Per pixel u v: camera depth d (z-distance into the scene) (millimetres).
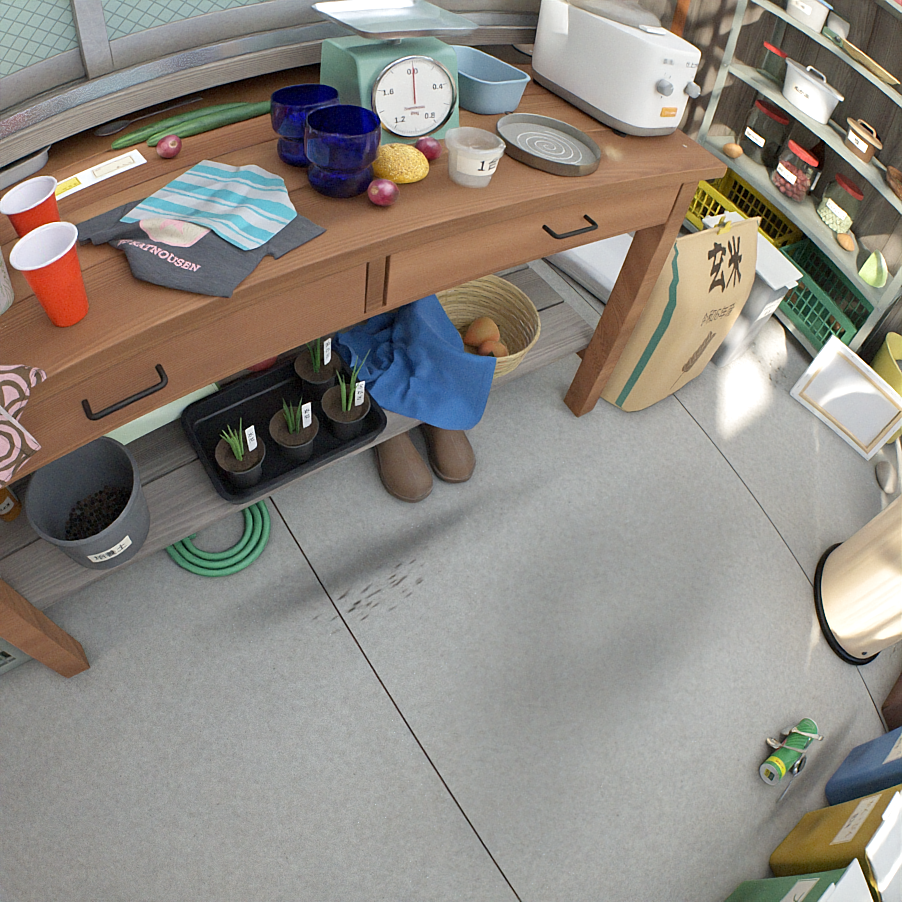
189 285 582
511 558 1330
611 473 1429
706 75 1609
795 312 1600
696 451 1464
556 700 1186
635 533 1356
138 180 699
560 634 1250
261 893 1013
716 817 1040
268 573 1314
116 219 654
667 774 1098
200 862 1038
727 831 1021
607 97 745
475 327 1274
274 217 641
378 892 1015
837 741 1082
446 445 1383
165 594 1291
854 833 719
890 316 1429
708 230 1076
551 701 1186
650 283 1094
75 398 631
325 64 686
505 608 1279
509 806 1090
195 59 674
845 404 1434
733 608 1264
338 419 1148
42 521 1013
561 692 1193
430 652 1238
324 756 1143
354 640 1257
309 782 1119
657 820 1053
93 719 1163
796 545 1337
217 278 582
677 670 1203
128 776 1113
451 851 1051
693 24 1454
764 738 1113
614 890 989
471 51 803
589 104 787
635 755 1123
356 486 1408
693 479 1425
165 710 1178
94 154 745
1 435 552
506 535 1355
